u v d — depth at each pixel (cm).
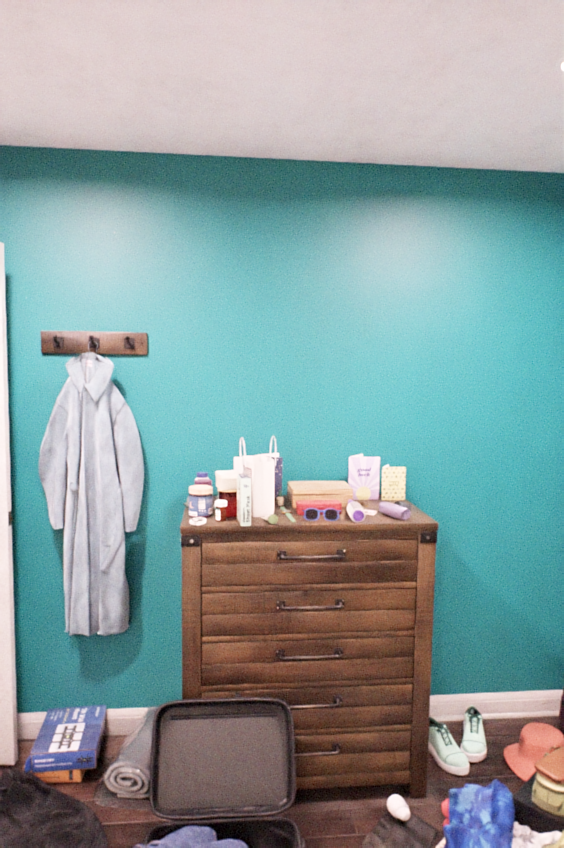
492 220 267.0
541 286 272.1
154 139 235.4
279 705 219.2
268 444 266.2
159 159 250.5
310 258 260.5
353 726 227.5
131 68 178.6
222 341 260.0
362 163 259.0
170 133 228.9
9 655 242.9
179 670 271.6
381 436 271.0
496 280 269.7
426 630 226.8
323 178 258.0
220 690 221.0
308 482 257.0
